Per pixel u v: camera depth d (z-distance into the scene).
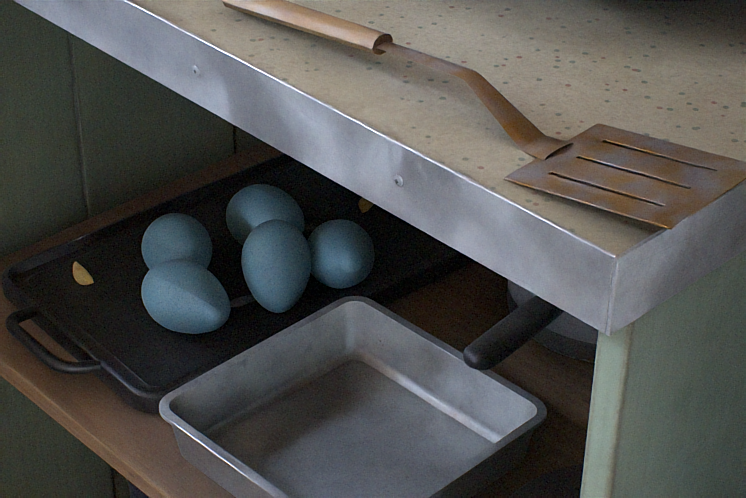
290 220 1.428
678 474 0.873
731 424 0.895
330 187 1.563
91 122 1.493
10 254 1.486
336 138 0.843
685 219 0.725
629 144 0.799
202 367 1.329
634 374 0.790
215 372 1.263
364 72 0.871
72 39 1.438
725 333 0.842
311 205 1.535
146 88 1.523
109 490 1.720
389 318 1.327
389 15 0.929
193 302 1.330
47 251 1.453
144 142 1.550
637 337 0.777
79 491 1.688
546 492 1.221
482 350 1.193
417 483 1.232
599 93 0.854
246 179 1.575
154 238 1.394
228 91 0.899
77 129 1.491
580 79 0.867
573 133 0.819
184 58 0.919
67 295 1.410
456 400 1.297
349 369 1.347
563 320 1.347
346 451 1.261
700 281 0.798
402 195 0.820
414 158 0.802
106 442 1.270
